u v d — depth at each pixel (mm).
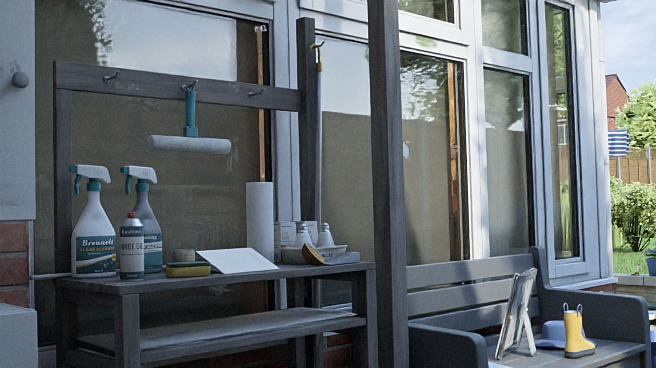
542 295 3178
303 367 2266
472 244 3081
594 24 3886
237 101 2169
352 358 2517
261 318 2025
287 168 2404
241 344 1744
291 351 2263
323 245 2110
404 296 2230
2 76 1459
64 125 1806
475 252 3079
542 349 2798
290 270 1858
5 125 1459
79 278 1731
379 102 2238
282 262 2135
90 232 1742
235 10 2293
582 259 3695
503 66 3293
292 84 2436
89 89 1855
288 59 2434
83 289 1664
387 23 2237
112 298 1582
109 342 1682
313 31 2355
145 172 1862
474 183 3097
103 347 1689
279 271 1834
